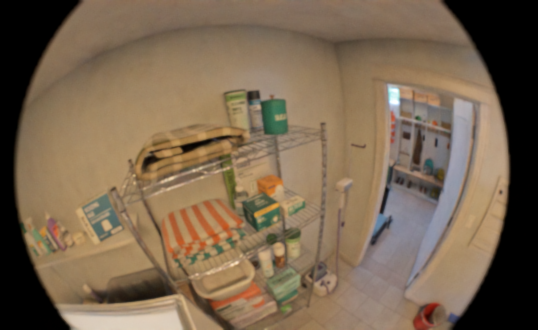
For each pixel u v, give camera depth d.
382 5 0.319
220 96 0.859
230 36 0.763
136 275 0.744
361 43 0.940
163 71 0.658
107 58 0.439
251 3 0.503
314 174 1.393
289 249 1.039
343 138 1.492
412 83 0.727
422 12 0.191
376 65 0.907
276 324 1.263
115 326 0.225
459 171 0.674
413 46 0.560
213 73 0.798
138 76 0.593
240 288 0.830
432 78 0.548
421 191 2.504
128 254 0.761
